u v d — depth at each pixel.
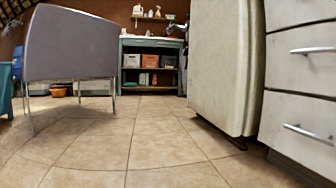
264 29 0.462
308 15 0.240
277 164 0.421
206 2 0.658
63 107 1.020
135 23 2.250
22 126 0.438
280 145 0.344
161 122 0.895
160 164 0.448
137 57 1.913
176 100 1.735
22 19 1.134
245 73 0.456
